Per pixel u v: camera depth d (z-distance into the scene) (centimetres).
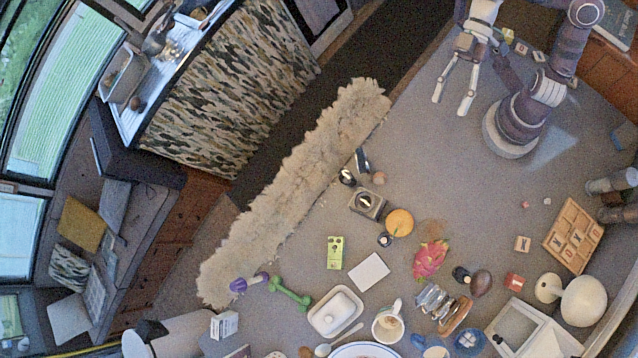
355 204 61.3
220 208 181.7
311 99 170.3
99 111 108.9
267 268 77.3
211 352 79.1
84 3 81.6
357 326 63.6
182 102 109.6
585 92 49.0
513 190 55.6
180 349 119.6
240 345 75.5
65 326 125.1
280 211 73.0
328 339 66.0
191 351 126.7
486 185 58.8
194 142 133.6
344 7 151.8
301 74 158.5
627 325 21.3
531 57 57.7
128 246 133.9
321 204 74.9
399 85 149.9
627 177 30.3
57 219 130.8
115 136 104.0
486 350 49.6
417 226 63.9
